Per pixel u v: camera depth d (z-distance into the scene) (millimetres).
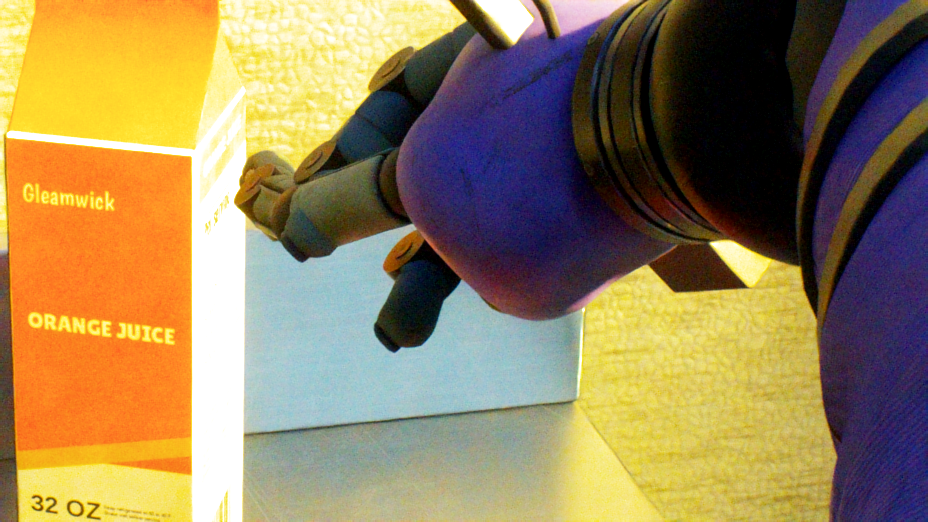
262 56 947
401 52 617
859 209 291
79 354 798
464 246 535
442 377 989
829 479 1098
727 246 546
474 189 529
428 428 986
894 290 255
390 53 960
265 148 963
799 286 1052
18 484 825
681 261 559
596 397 1049
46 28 787
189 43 775
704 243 544
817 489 1099
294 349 967
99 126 769
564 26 528
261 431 979
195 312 781
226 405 841
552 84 519
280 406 976
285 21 943
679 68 462
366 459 960
